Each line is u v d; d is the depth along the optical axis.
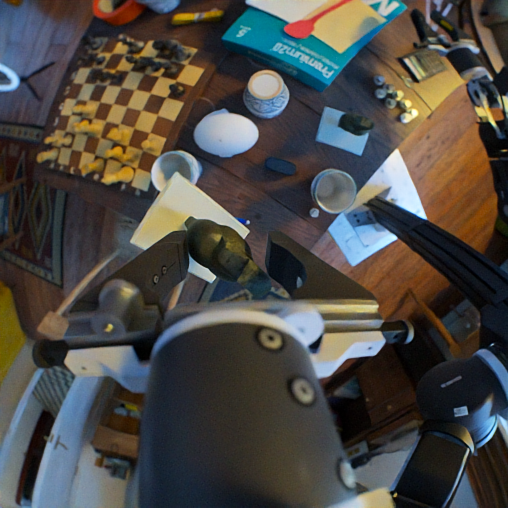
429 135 0.761
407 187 0.620
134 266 0.089
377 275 1.415
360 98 0.272
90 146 0.246
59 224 0.847
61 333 0.453
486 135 0.188
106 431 1.345
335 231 0.739
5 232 0.590
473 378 0.211
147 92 0.205
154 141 0.282
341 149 0.354
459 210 1.067
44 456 0.697
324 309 0.093
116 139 0.241
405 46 0.156
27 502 1.490
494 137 0.172
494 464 0.938
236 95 0.260
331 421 0.052
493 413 0.188
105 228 0.971
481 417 0.189
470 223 1.124
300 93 0.267
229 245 0.131
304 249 0.126
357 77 0.237
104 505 1.186
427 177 0.939
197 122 0.288
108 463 1.437
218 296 1.426
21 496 1.354
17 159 0.389
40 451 2.172
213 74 0.215
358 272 1.391
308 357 0.064
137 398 1.982
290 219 0.461
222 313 0.055
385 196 0.595
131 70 0.151
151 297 0.077
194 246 0.128
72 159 0.248
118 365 0.063
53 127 0.163
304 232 0.486
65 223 0.863
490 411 0.189
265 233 0.480
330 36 0.143
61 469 0.897
